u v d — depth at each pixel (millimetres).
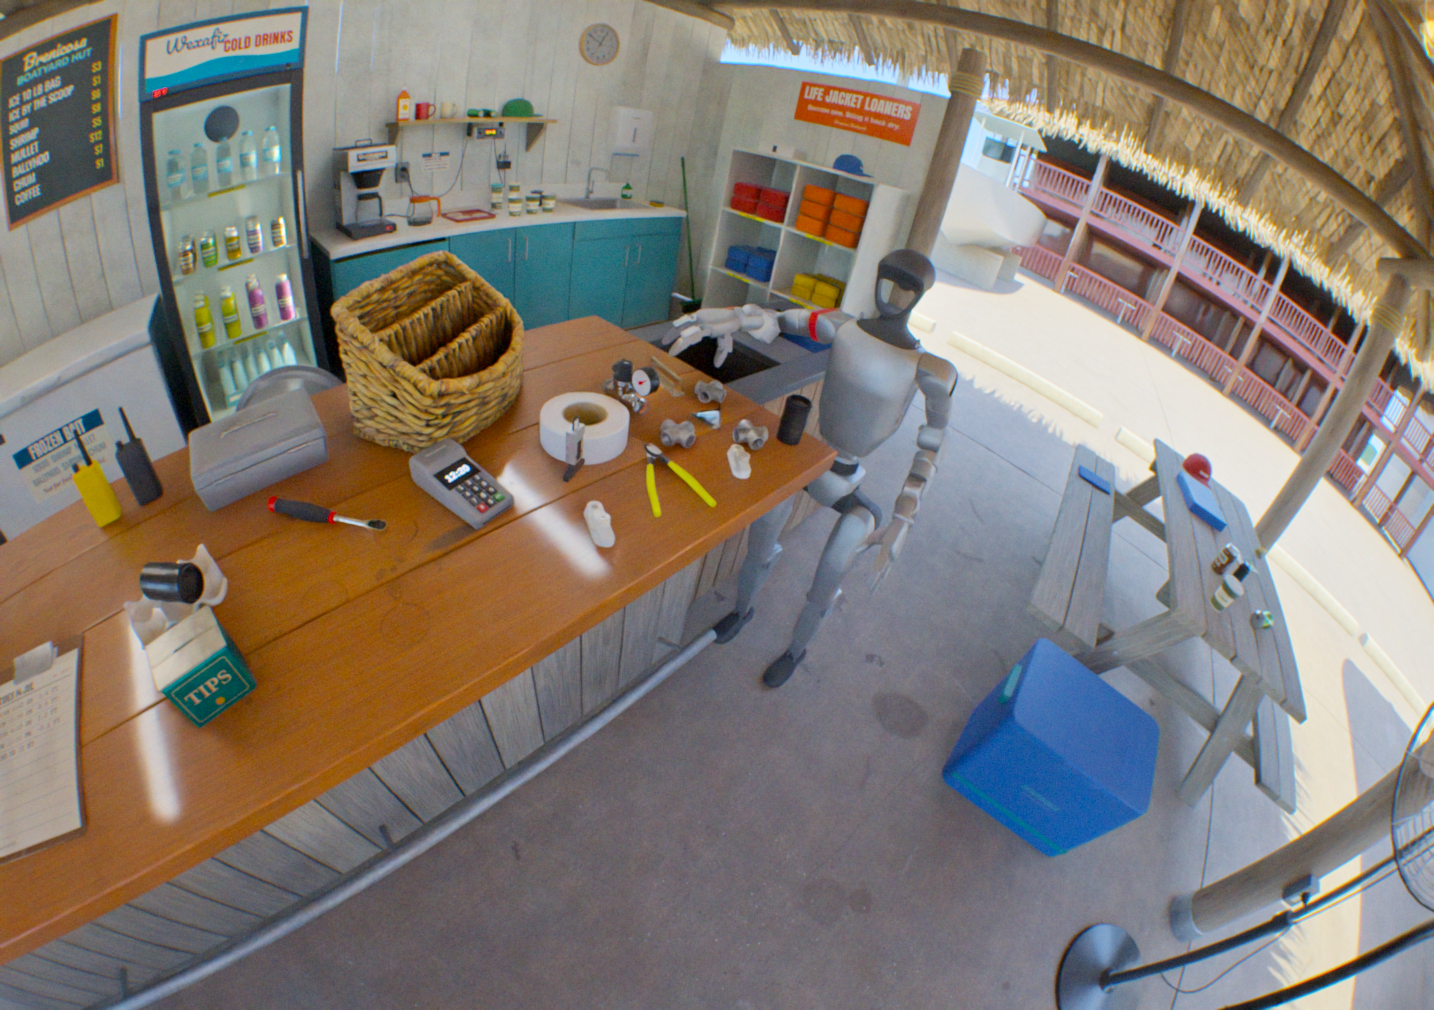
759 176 3245
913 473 1143
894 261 921
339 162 1732
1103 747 1082
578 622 634
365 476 745
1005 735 1179
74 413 1023
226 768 358
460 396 786
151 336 1272
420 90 1972
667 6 2667
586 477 840
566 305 2937
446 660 542
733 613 1768
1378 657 2047
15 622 312
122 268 1271
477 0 1807
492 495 733
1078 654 1556
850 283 2824
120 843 232
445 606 598
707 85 3254
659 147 3355
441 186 2431
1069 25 1633
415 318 787
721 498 856
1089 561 1702
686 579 1441
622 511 791
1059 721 1150
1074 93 2106
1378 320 942
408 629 560
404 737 481
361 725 453
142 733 335
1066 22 1628
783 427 1005
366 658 515
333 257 1757
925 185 2588
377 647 530
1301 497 1575
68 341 1044
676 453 933
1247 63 938
